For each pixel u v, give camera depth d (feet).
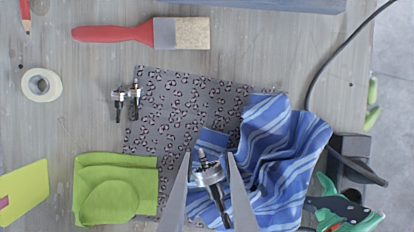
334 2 1.377
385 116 4.510
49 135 1.447
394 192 4.663
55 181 1.474
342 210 1.133
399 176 4.639
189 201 1.412
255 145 1.513
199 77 1.468
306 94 1.508
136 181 1.481
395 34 4.378
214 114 1.493
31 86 1.360
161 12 1.423
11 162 1.447
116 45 1.424
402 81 4.468
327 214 1.158
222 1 1.353
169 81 1.459
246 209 0.497
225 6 1.424
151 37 1.385
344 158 1.301
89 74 1.429
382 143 4.555
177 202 0.516
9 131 1.430
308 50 1.498
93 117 1.453
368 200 4.644
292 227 1.297
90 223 1.470
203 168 0.690
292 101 1.521
